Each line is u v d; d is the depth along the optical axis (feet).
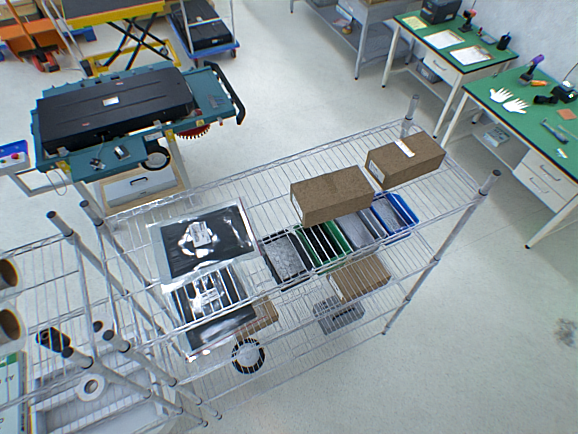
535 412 7.043
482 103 8.738
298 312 8.164
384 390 7.248
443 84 12.132
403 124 4.616
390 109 12.320
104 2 11.055
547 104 8.678
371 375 7.410
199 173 10.544
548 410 7.065
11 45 12.921
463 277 8.710
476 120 11.780
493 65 9.725
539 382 7.360
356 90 12.909
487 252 9.119
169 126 7.727
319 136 11.506
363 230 5.215
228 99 8.328
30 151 10.989
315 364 7.522
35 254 8.940
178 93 7.847
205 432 6.793
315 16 15.968
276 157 10.951
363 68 13.702
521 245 9.249
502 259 9.007
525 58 9.876
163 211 9.742
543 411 7.054
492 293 8.479
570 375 7.443
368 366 7.510
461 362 7.574
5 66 13.551
